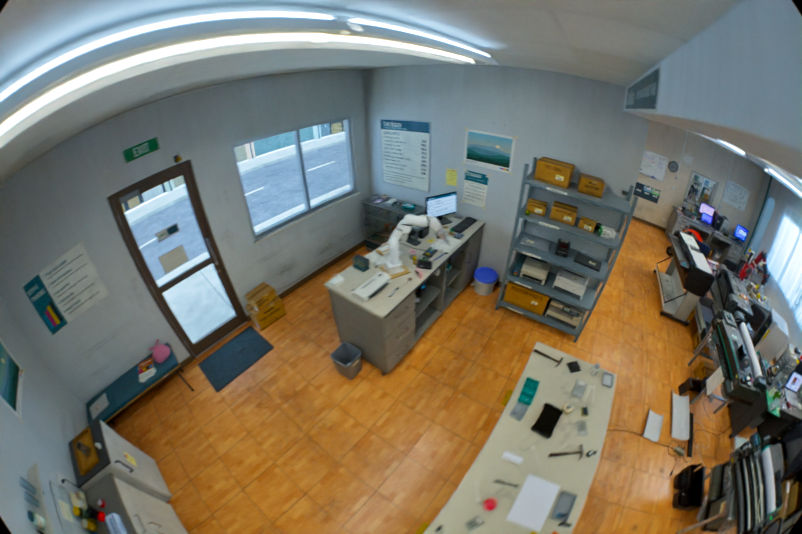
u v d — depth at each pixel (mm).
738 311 1692
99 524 479
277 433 2138
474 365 2769
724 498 567
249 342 3012
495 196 3199
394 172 3931
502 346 2949
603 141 2140
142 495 1011
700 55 260
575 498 1000
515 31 883
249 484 1695
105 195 1505
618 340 2822
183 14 365
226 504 1495
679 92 443
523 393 1630
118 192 1608
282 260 3483
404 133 3507
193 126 1999
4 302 651
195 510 1362
